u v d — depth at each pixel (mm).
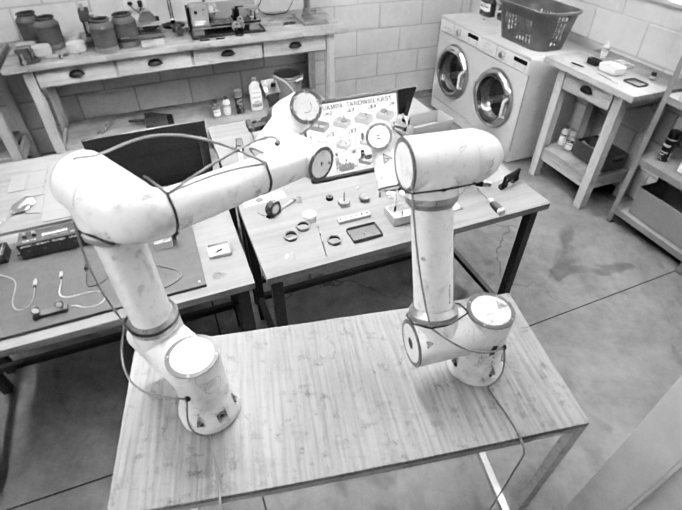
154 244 1571
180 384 951
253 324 1659
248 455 1022
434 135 900
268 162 881
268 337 1278
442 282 988
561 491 1749
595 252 2840
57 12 3205
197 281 1477
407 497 1736
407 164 902
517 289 2590
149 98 3824
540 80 3253
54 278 1482
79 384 2097
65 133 3521
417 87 4775
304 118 1022
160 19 3491
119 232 712
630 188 3298
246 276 1514
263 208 1807
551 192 3354
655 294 2563
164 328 998
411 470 1815
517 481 1780
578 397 2065
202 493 958
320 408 1113
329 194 1859
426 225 942
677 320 2415
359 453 1028
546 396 1139
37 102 3004
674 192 2927
